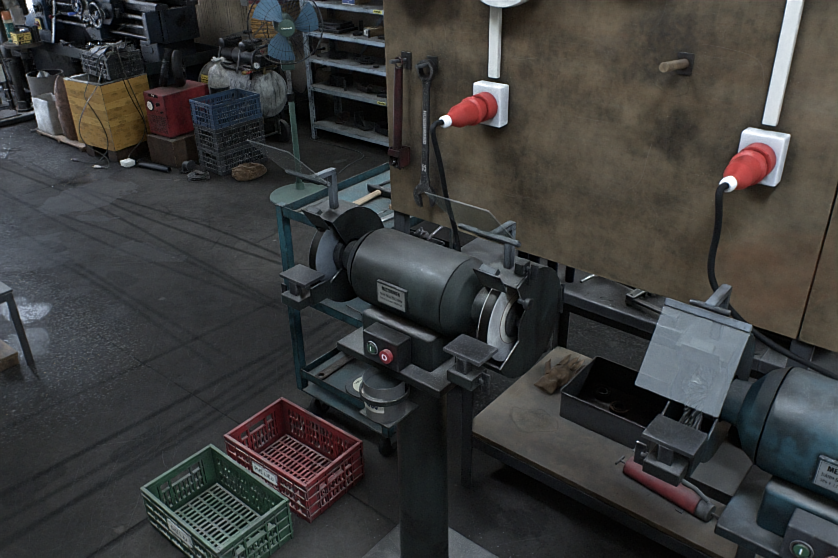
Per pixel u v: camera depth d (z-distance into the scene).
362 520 2.309
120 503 2.390
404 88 1.843
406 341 1.567
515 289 1.450
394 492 2.411
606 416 2.235
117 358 3.107
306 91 5.941
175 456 2.578
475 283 1.499
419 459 1.790
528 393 2.467
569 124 1.587
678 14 1.357
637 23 1.411
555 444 2.247
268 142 5.554
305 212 1.654
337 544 2.229
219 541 2.231
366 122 5.545
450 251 1.552
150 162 5.214
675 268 1.558
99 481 2.478
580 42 1.500
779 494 1.159
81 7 5.377
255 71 5.080
